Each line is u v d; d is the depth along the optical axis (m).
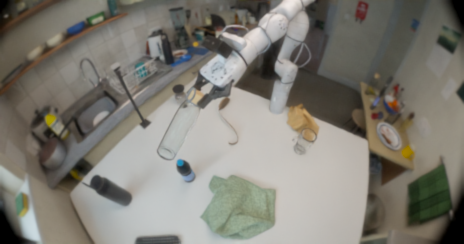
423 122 0.610
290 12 0.424
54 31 0.579
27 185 0.269
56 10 0.523
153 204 0.548
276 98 0.835
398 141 0.744
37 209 0.256
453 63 0.335
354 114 1.392
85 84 0.960
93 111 0.934
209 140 0.790
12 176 0.215
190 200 0.572
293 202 0.553
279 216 0.517
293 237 0.450
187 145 0.768
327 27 2.622
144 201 0.552
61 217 0.371
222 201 0.518
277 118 0.889
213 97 0.404
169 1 1.342
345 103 2.171
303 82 2.561
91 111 0.919
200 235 0.471
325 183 0.595
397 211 0.575
